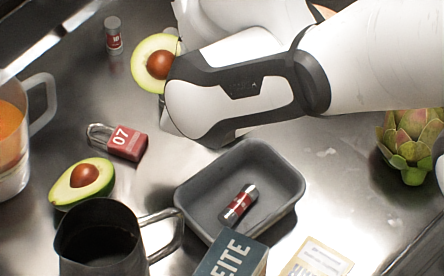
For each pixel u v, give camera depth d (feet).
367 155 5.409
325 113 3.604
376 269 5.102
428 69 3.203
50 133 5.439
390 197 5.294
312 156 5.400
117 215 4.813
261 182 5.314
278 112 3.683
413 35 3.207
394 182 5.335
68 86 5.580
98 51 5.692
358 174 5.354
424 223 5.226
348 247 5.156
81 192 5.099
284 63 3.576
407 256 5.186
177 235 4.876
